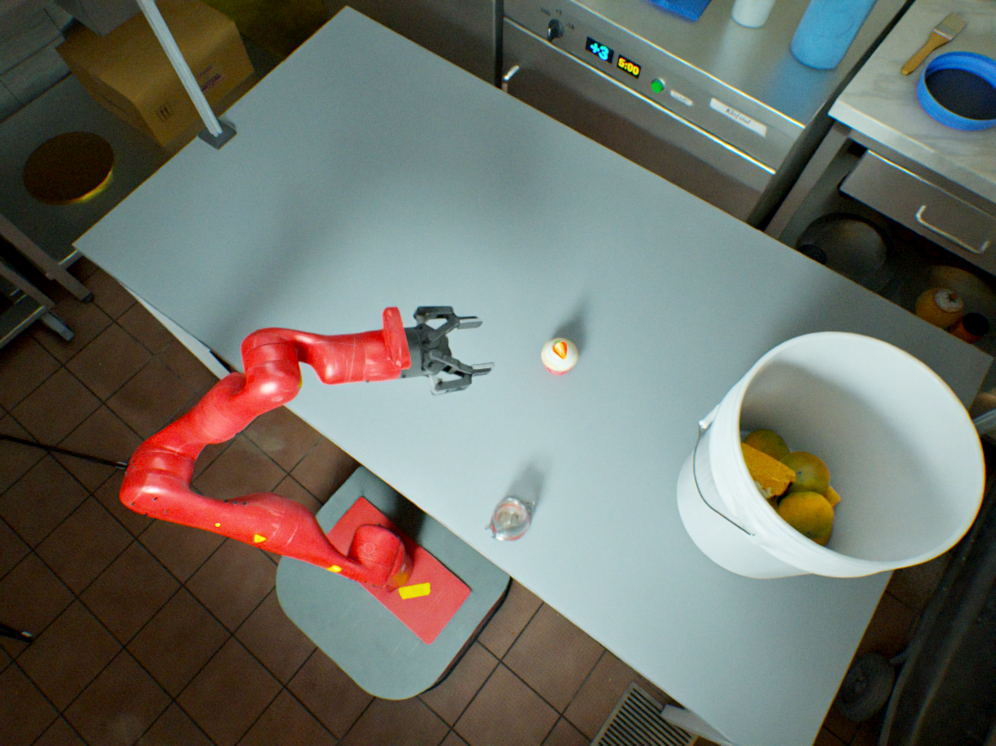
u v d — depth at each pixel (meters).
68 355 2.087
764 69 1.349
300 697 1.707
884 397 0.939
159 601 1.799
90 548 1.855
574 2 1.429
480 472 1.178
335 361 0.891
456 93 1.528
